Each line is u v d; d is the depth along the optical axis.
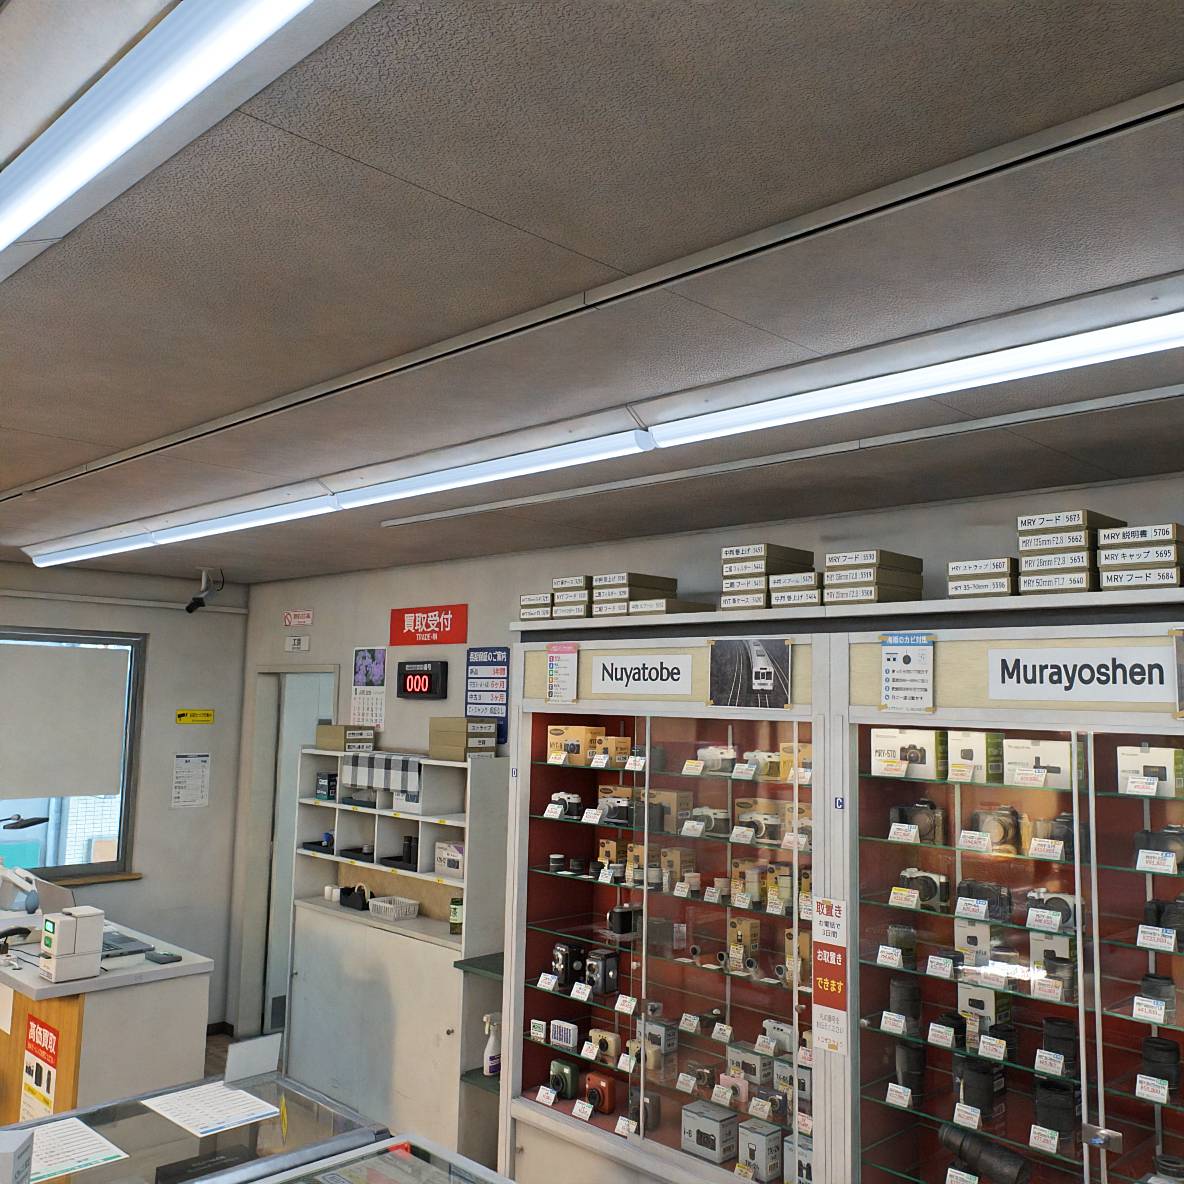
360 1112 4.861
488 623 4.934
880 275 1.652
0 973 3.867
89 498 3.728
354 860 5.074
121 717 6.017
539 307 1.816
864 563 3.071
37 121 1.186
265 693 6.363
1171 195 1.383
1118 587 2.601
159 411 2.549
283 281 1.729
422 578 5.313
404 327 1.929
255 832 6.274
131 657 6.070
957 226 1.480
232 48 0.968
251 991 6.207
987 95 1.166
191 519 3.917
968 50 1.088
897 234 1.508
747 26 1.055
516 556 4.839
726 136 1.258
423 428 2.649
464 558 5.079
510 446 2.698
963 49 1.086
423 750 5.173
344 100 1.202
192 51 0.982
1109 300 1.695
